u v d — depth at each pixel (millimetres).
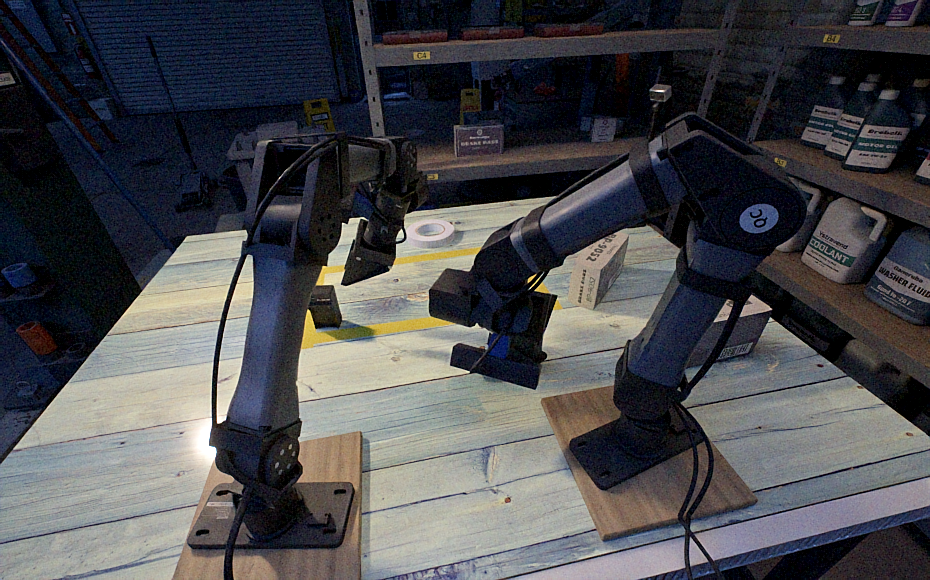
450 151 1594
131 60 6727
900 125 1158
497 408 651
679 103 2557
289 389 454
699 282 388
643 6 2144
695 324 416
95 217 1526
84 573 475
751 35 1999
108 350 800
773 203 319
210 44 6787
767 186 314
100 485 565
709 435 597
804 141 1494
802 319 1555
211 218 3288
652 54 1714
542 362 732
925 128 1241
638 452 542
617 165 419
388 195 645
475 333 804
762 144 1529
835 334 1479
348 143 458
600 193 384
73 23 6397
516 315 504
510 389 683
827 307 1327
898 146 1184
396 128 5657
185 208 3484
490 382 697
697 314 409
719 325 659
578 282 836
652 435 518
